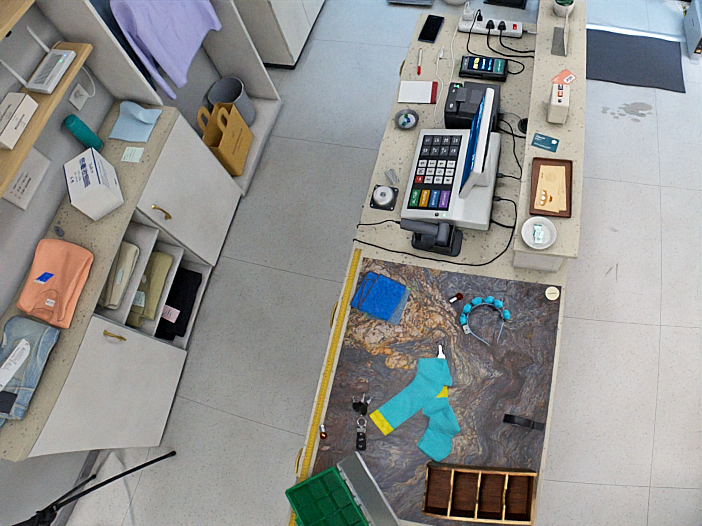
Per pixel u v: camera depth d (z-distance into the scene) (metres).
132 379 1.774
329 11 3.579
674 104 3.051
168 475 1.936
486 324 1.521
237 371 2.238
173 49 2.054
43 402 1.347
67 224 1.718
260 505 1.883
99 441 1.574
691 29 3.241
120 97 2.036
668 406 2.093
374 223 1.661
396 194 1.776
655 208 2.673
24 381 1.353
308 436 1.332
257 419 2.109
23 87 1.531
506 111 1.962
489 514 1.159
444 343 1.487
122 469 1.941
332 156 2.914
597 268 2.505
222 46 2.692
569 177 1.605
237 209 2.736
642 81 3.141
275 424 2.100
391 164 1.847
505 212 1.732
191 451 2.004
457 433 1.337
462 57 2.086
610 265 2.510
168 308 2.279
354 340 1.499
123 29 1.745
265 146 2.963
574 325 2.349
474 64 2.042
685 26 3.381
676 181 2.758
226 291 2.470
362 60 3.308
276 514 1.863
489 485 1.242
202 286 2.376
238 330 2.356
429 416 1.356
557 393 2.170
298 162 2.897
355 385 1.421
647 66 3.214
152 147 1.914
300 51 3.237
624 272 2.485
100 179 1.648
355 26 3.483
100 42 1.686
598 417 2.094
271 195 2.782
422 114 1.965
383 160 1.857
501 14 3.505
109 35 1.642
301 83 3.220
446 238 1.592
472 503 1.214
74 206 1.763
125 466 1.948
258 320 2.388
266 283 2.498
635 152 2.872
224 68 2.875
